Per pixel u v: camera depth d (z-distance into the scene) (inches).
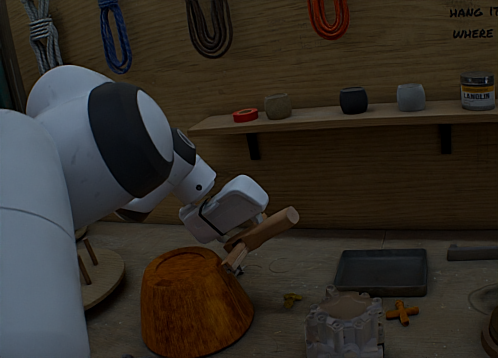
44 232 9.01
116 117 12.98
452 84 37.10
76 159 12.93
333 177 45.36
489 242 38.99
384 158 42.48
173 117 49.58
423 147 40.53
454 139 39.04
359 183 44.54
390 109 37.73
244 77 44.47
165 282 32.52
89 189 13.35
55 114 13.50
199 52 42.68
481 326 29.21
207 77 45.99
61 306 8.40
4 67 58.27
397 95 36.44
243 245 34.20
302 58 41.46
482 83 32.27
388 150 42.00
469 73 34.17
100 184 13.38
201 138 49.34
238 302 34.30
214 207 34.00
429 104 37.36
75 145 12.91
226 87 45.66
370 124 36.47
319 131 43.90
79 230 56.90
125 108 13.16
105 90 13.61
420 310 32.69
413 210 43.46
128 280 44.88
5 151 9.44
